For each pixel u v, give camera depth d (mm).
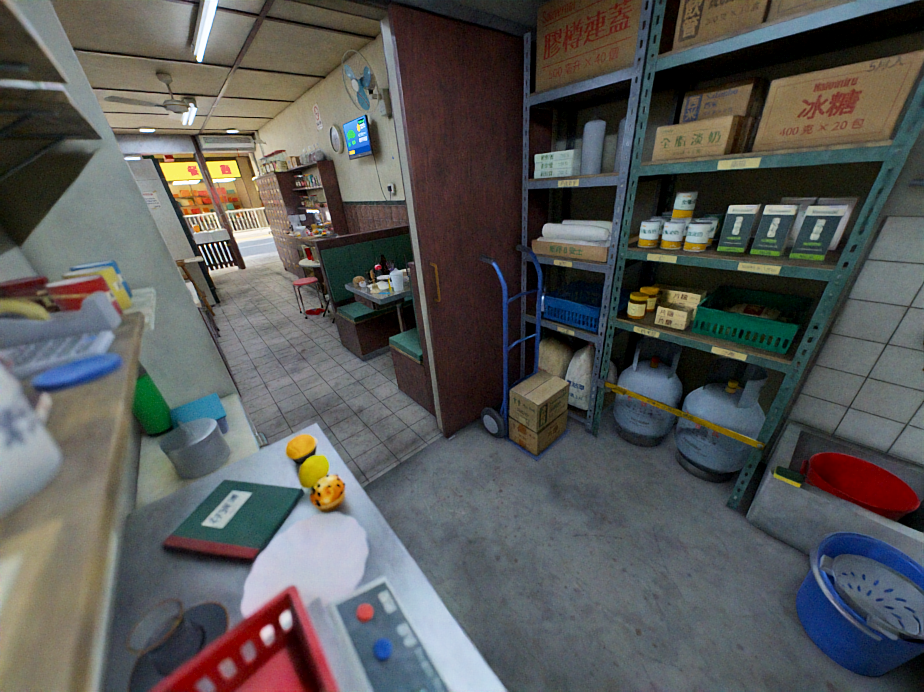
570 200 1968
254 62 3084
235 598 539
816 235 1033
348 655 401
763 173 1316
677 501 1530
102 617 480
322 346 3369
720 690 978
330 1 1056
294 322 4064
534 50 1546
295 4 2199
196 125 5399
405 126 1265
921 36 968
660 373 1677
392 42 1158
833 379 1369
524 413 1781
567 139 1831
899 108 872
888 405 1276
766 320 1181
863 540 1089
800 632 1081
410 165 1327
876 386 1283
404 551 586
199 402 1003
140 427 1029
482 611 1203
